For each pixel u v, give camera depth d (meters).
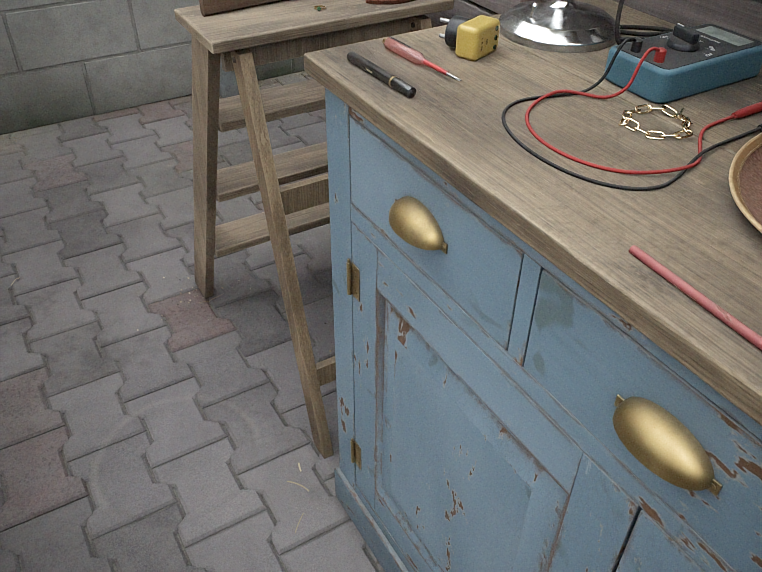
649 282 0.510
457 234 0.705
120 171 2.325
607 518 0.637
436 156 0.659
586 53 0.852
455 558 0.976
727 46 0.774
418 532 1.077
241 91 1.170
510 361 0.695
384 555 1.222
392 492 1.113
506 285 0.659
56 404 1.546
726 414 0.483
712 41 0.786
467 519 0.901
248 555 1.276
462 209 0.683
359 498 1.272
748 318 0.481
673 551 0.573
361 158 0.836
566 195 0.600
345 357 1.101
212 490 1.382
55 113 2.563
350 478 1.280
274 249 1.286
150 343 1.698
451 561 0.992
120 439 1.478
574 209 0.584
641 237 0.554
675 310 0.486
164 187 2.251
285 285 1.297
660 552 0.587
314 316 1.783
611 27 0.873
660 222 0.570
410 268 0.817
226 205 2.173
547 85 0.777
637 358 0.538
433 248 0.732
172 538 1.302
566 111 0.727
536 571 0.799
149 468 1.427
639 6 0.995
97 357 1.661
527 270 0.624
